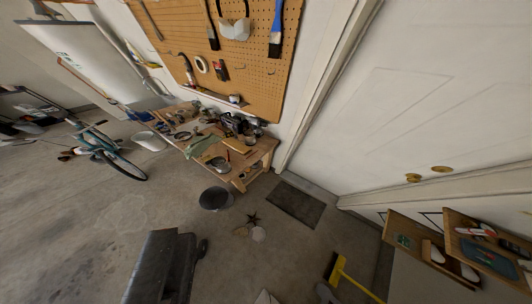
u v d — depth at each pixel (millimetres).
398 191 832
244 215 1360
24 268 1051
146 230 1253
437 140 548
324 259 1110
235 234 1202
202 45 708
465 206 572
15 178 1654
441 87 432
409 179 723
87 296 947
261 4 419
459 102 434
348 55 483
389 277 945
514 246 500
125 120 2666
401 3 357
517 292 542
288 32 436
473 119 444
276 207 1423
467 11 316
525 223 487
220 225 1290
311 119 813
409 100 503
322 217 1353
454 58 376
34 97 2369
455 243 520
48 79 2352
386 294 887
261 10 432
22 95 2274
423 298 741
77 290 968
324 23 385
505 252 501
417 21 363
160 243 852
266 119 898
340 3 331
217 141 1019
